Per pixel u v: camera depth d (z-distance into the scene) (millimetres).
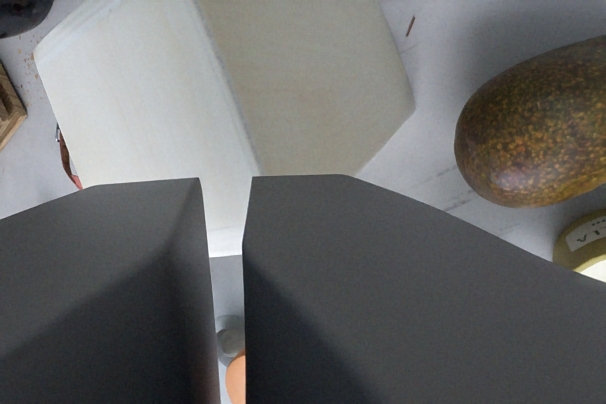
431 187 243
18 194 609
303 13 126
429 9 200
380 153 261
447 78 210
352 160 131
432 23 203
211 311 63
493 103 152
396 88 197
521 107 140
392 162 257
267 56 103
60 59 124
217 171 101
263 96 98
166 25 95
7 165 600
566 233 182
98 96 119
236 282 394
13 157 580
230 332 394
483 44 187
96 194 50
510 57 180
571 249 163
